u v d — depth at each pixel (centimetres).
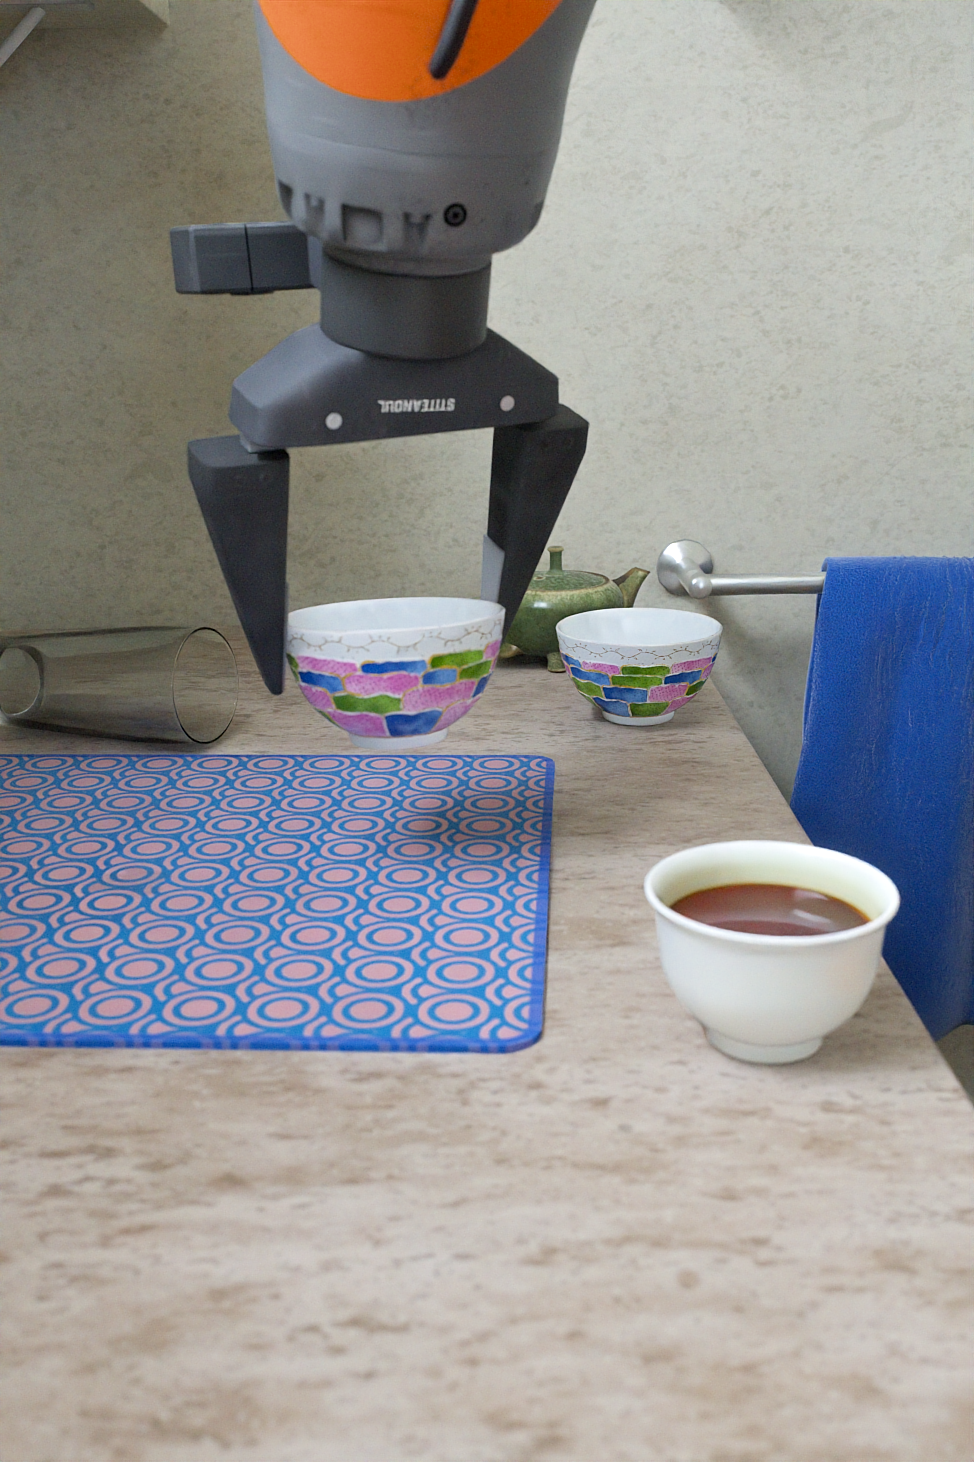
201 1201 41.1
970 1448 32.0
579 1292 37.2
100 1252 39.1
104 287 104.9
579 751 79.7
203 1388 34.2
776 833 67.5
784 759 116.4
